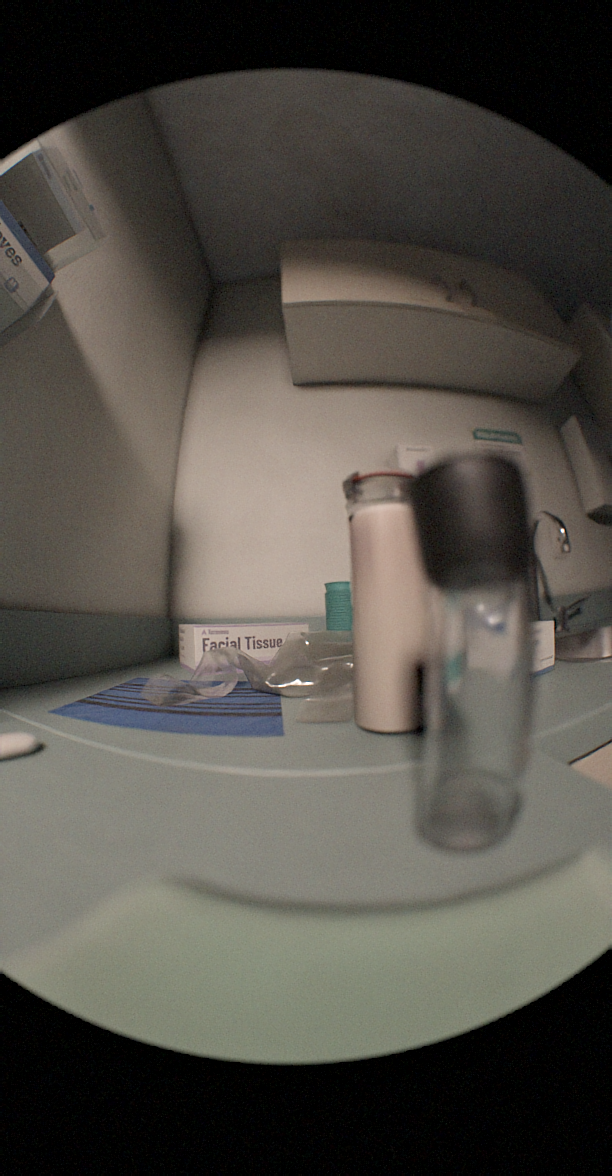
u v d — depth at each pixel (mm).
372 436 811
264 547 785
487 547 83
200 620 748
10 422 266
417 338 638
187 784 139
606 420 690
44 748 142
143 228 402
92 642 438
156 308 601
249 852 85
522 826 68
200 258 817
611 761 141
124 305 461
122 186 230
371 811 111
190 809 114
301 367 786
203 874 69
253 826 104
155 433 702
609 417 667
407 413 815
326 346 700
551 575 696
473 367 707
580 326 612
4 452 266
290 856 83
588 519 705
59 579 391
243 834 97
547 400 787
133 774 140
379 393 834
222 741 209
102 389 464
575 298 662
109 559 529
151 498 699
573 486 728
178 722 244
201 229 689
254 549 786
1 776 89
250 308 959
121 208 283
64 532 404
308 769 163
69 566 416
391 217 623
